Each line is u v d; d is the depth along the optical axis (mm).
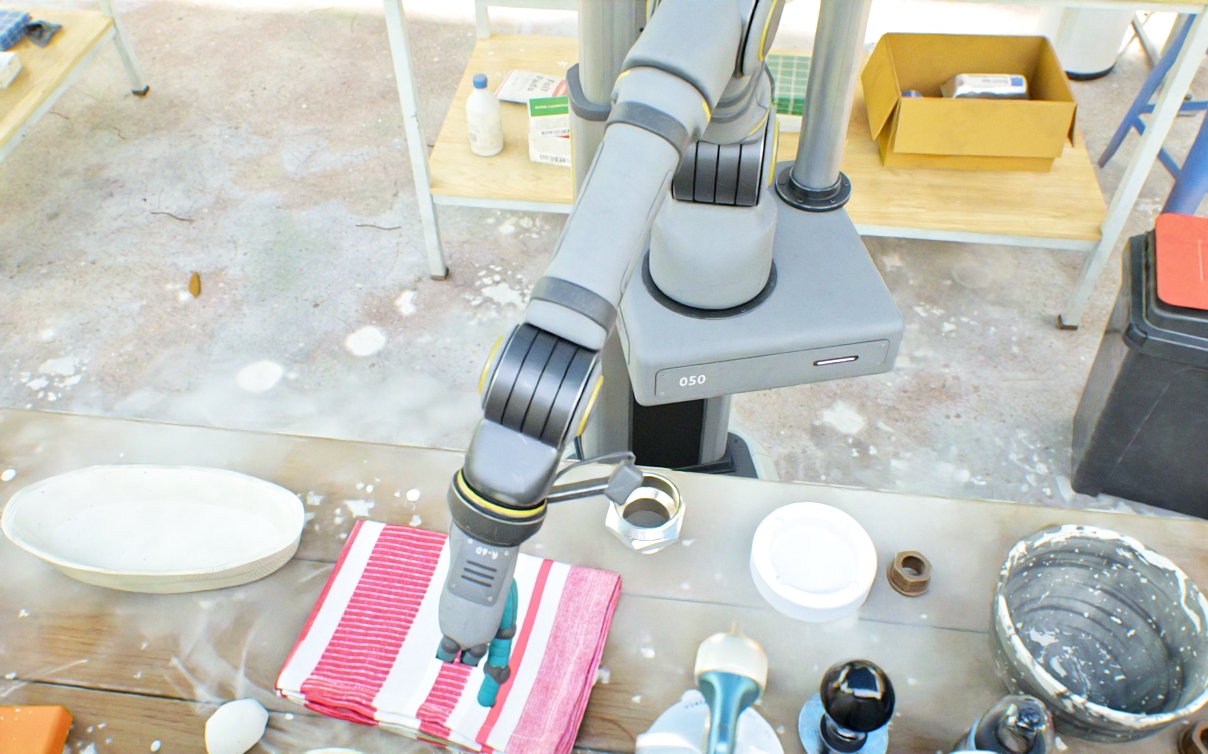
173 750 729
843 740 706
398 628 778
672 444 1578
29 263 2402
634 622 795
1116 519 856
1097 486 1872
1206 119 2215
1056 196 2110
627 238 611
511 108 2358
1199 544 838
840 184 1179
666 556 836
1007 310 2256
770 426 2035
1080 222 2051
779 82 2259
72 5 3270
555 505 872
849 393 2093
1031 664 663
